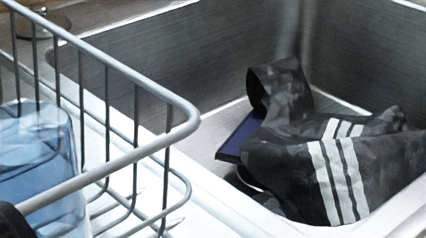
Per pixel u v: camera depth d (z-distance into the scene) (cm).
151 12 76.1
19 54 65.3
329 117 80.5
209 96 88.5
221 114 89.2
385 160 67.0
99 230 40.3
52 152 51.6
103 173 29.0
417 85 83.5
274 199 68.5
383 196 65.3
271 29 93.0
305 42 94.9
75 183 28.1
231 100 92.0
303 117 84.0
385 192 65.7
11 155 51.2
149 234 43.4
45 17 71.6
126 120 55.0
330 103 92.8
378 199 64.9
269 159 68.8
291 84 84.0
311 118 84.0
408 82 84.4
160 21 77.3
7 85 61.0
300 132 79.8
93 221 44.7
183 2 79.2
